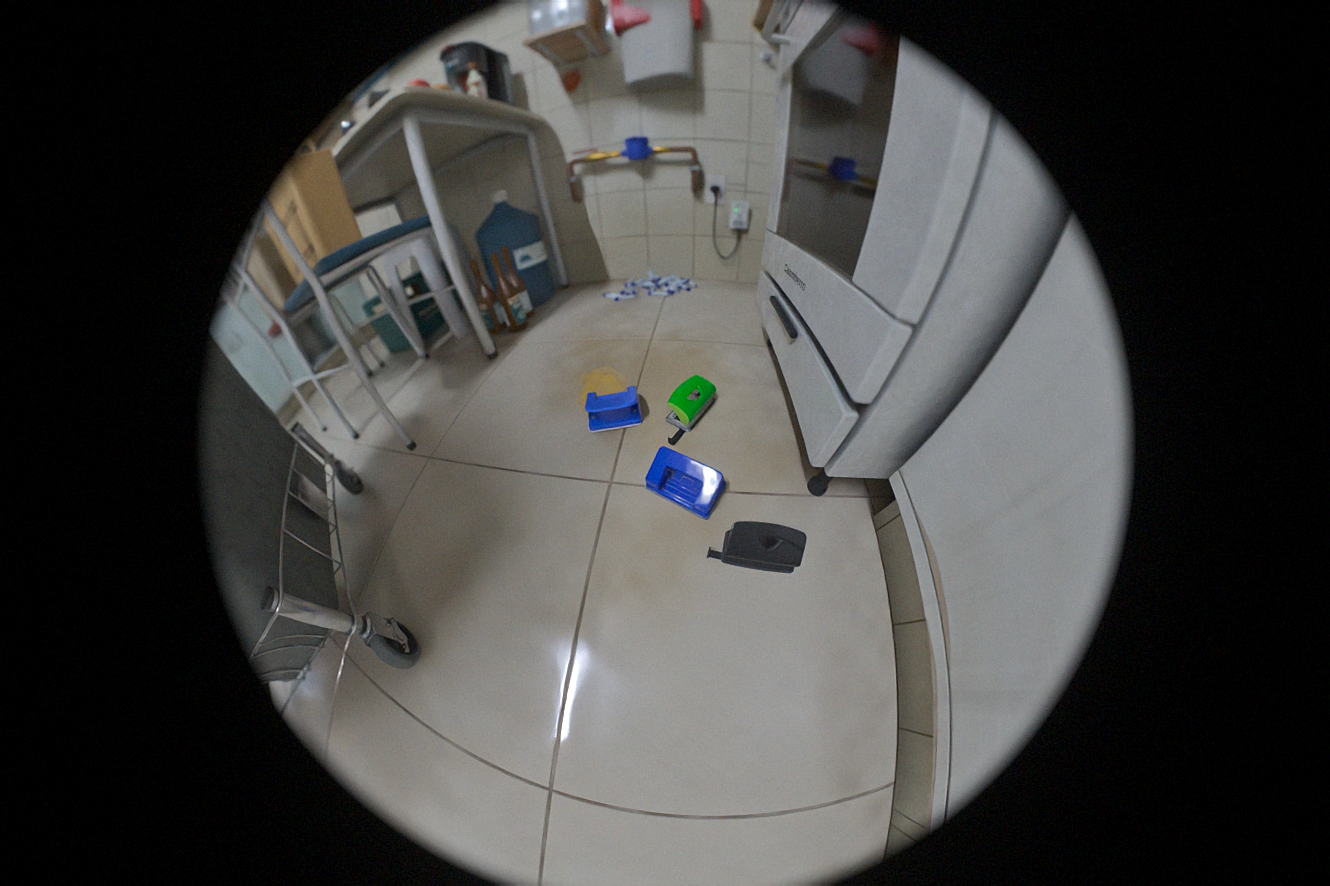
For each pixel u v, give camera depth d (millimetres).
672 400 452
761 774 149
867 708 176
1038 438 74
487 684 213
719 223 839
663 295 902
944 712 83
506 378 612
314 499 195
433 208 334
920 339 144
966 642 98
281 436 176
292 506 149
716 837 96
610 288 999
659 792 142
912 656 183
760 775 148
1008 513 95
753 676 231
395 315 603
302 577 115
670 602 297
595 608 292
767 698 211
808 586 295
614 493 399
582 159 623
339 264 204
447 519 363
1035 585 58
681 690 227
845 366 220
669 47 267
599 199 791
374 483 406
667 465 372
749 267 969
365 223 648
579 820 109
